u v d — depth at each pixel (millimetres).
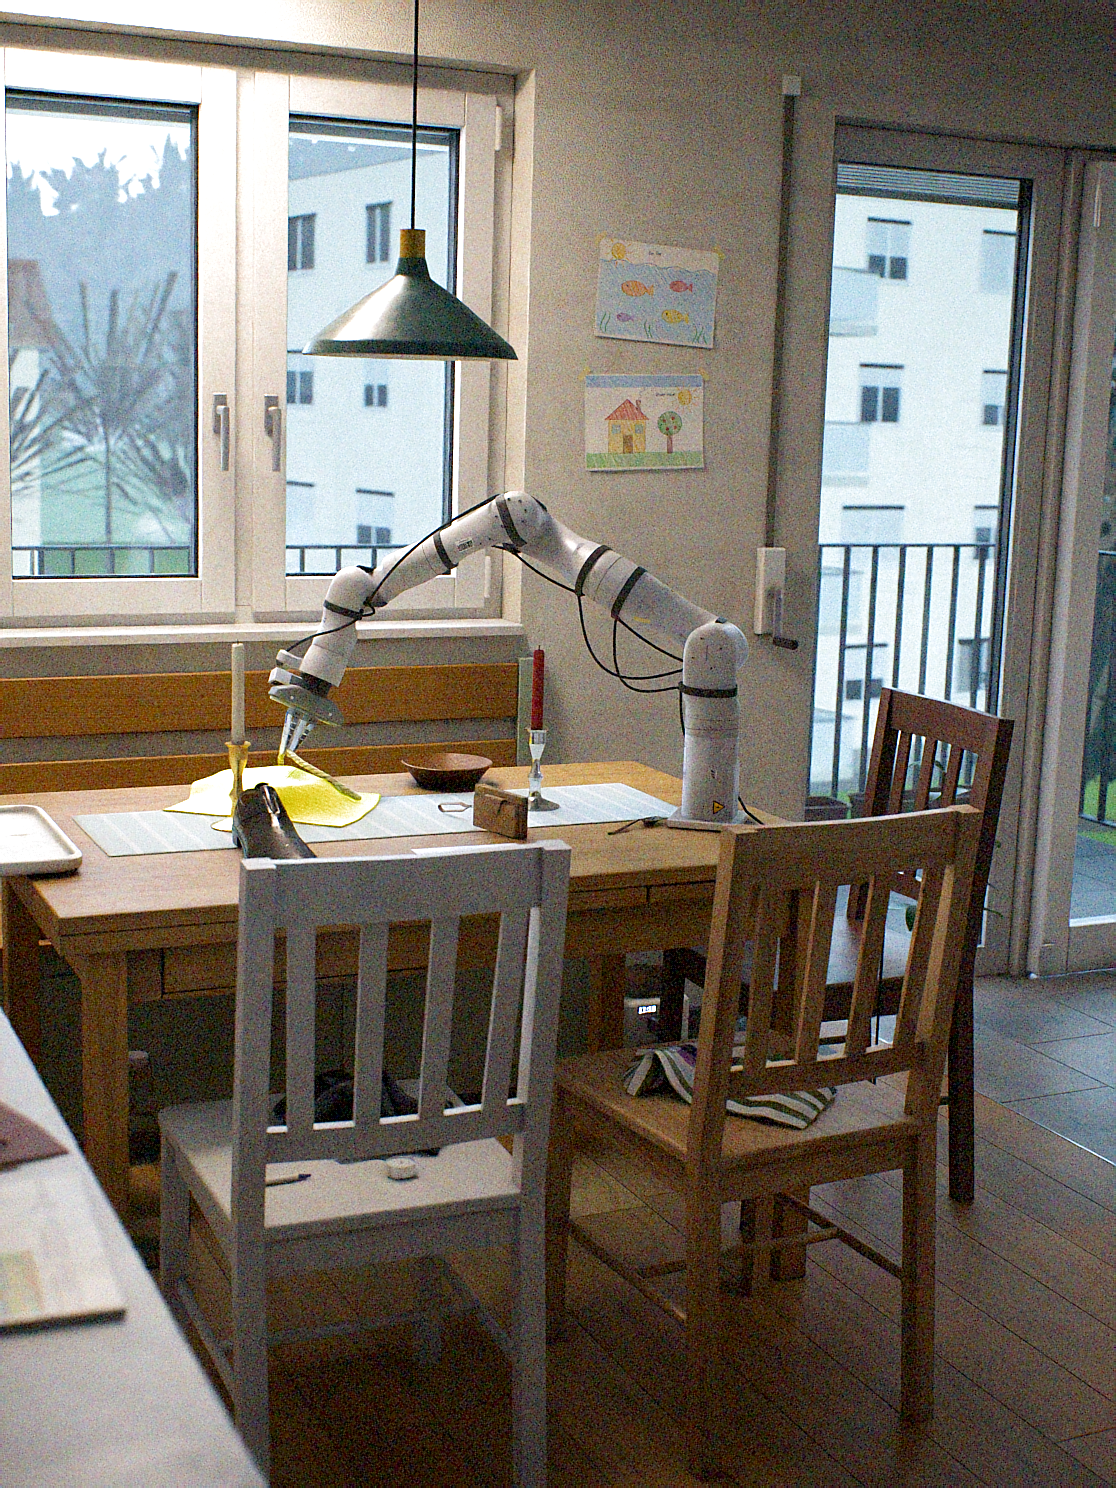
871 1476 2675
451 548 3354
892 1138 2757
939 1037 2749
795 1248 3275
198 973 2760
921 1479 2671
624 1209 3553
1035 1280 3304
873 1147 2755
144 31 3766
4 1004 3400
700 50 4212
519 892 2362
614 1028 3881
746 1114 2759
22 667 3828
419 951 2901
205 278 3928
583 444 4256
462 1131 2425
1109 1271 3346
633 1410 2836
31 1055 3390
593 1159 3784
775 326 4400
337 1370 2926
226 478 4017
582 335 4211
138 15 3708
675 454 4352
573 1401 2857
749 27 4252
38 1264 1327
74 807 3300
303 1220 2375
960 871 2678
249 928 2235
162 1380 1189
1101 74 4664
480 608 4328
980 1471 2695
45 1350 1222
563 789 3576
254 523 4058
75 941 2624
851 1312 3167
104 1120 2725
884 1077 4303
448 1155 2594
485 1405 2837
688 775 3285
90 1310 1263
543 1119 2466
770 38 4278
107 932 2641
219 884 2810
